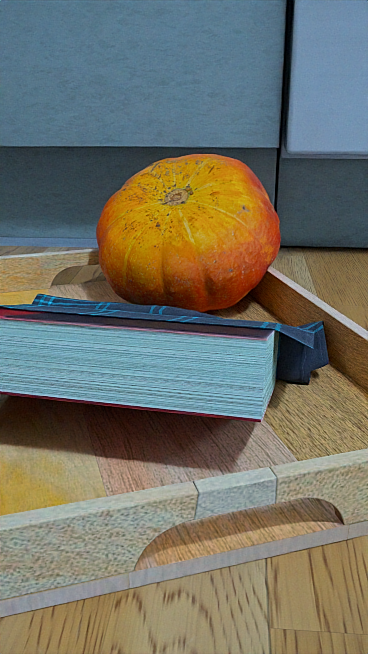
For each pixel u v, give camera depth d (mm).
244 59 689
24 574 264
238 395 324
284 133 740
